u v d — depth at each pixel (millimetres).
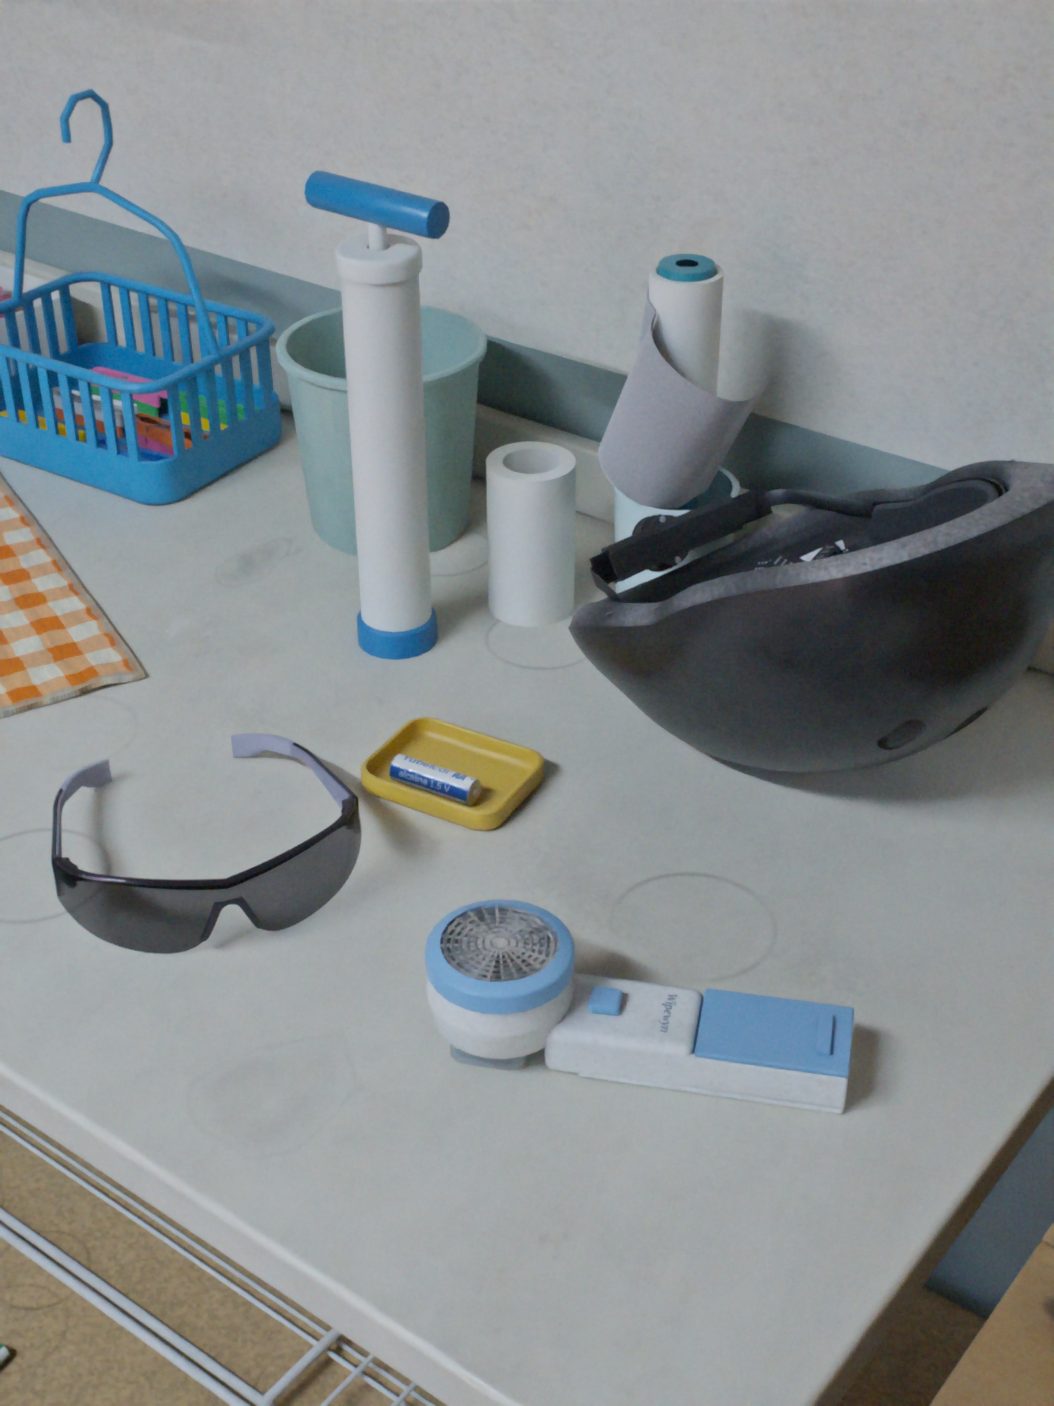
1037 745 1032
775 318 1121
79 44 1391
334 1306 735
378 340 1003
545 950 811
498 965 804
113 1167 803
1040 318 1017
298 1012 858
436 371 1245
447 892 929
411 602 1096
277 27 1263
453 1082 820
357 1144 791
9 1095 836
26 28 1419
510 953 810
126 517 1263
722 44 1062
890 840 962
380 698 1076
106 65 1383
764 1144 789
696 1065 803
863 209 1054
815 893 927
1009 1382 634
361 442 1041
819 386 1124
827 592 843
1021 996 864
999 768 1014
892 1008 858
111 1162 802
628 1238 748
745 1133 794
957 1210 763
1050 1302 661
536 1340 708
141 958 890
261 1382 1331
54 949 896
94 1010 860
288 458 1337
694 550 1098
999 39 964
